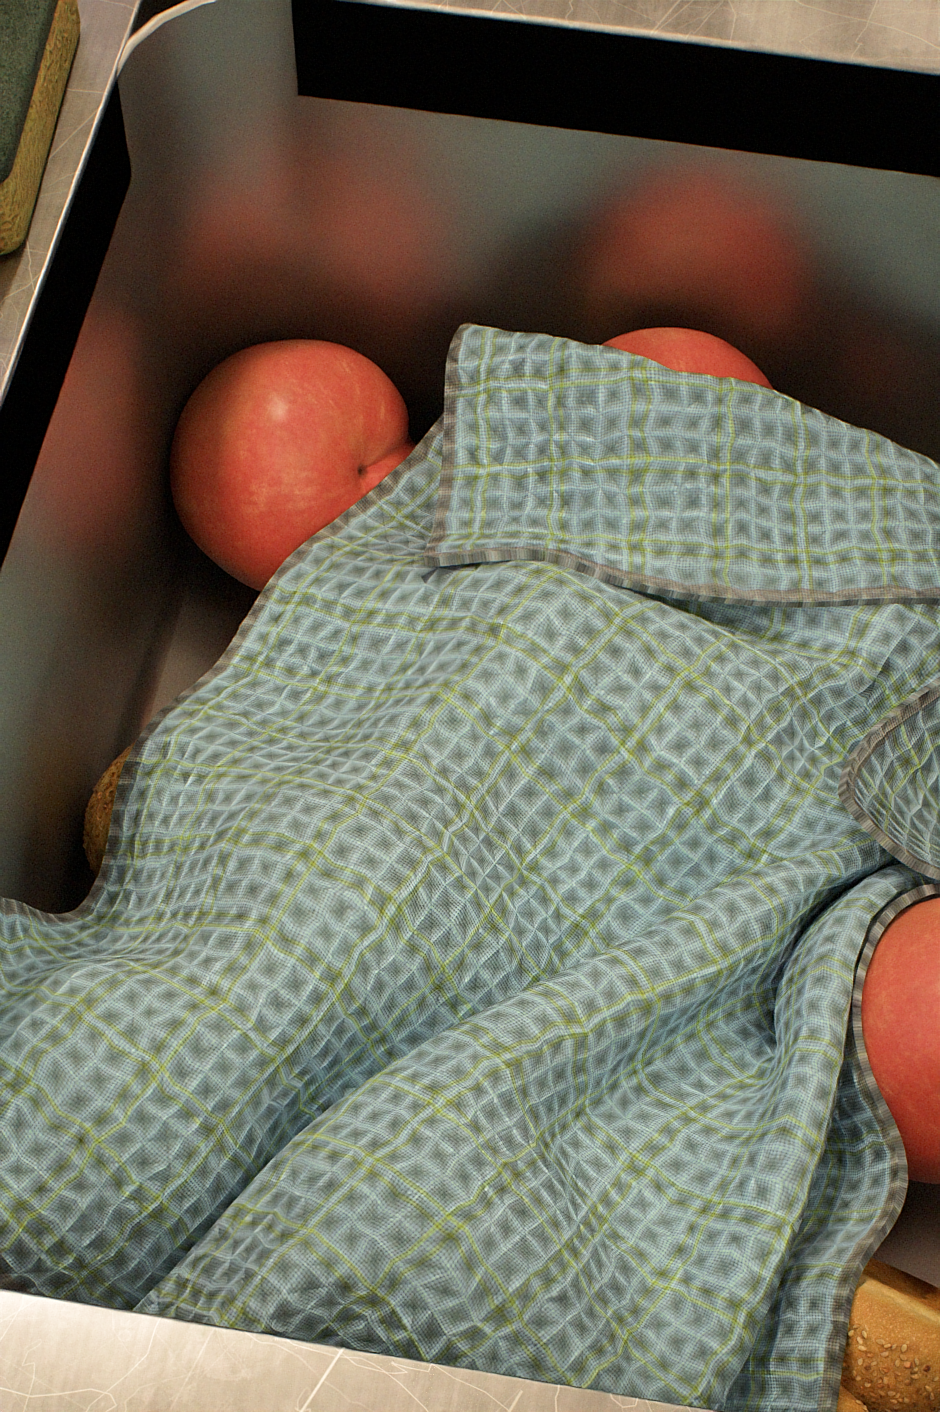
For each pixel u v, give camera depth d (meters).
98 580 0.778
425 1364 0.536
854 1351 0.683
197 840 0.732
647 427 0.763
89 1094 0.670
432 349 0.842
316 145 0.771
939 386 0.814
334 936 0.696
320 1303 0.641
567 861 0.754
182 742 0.763
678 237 0.778
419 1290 0.642
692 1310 0.677
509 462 0.784
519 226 0.786
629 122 0.741
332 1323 0.645
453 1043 0.681
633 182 0.761
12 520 0.679
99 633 0.790
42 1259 0.673
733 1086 0.730
